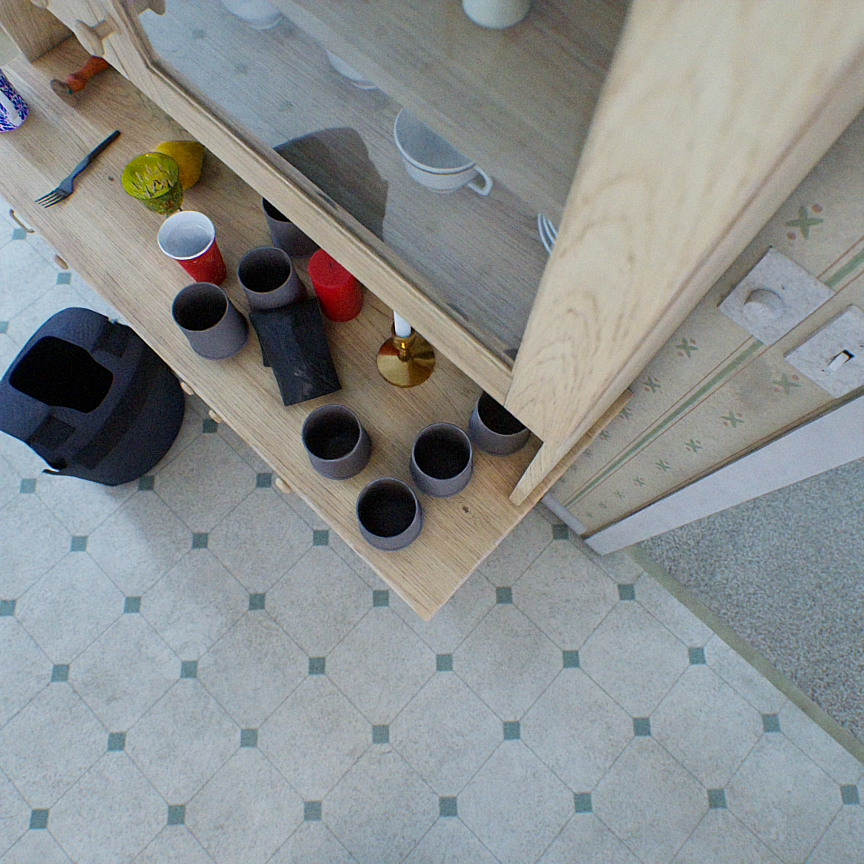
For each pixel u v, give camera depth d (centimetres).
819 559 172.8
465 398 95.6
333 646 165.6
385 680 163.1
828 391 65.6
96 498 177.2
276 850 151.6
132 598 169.1
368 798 155.0
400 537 79.7
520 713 160.9
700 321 73.1
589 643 166.0
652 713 161.0
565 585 170.5
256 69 66.6
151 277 101.6
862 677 163.7
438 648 165.5
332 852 151.5
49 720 160.0
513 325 57.7
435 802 154.8
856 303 56.0
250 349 97.9
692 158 22.6
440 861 151.0
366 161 63.1
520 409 54.2
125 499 177.2
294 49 67.5
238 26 68.4
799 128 20.0
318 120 64.6
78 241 103.6
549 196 35.7
